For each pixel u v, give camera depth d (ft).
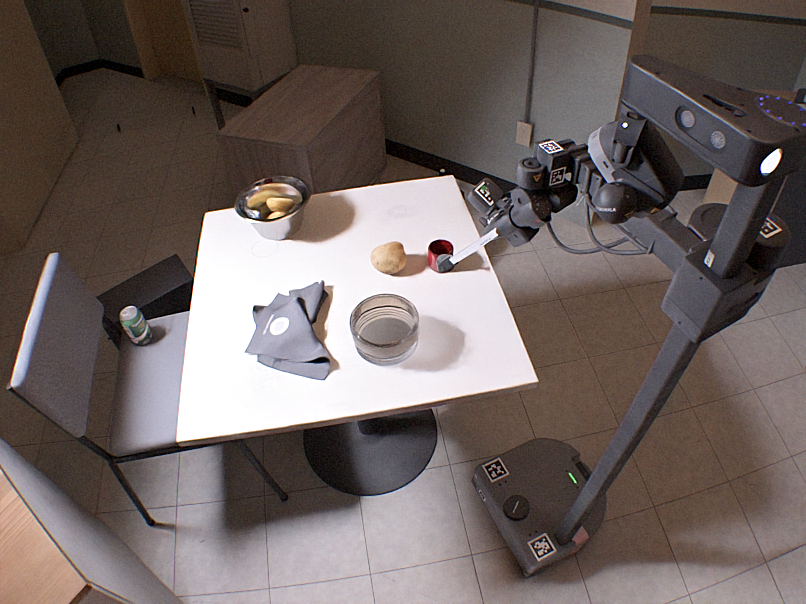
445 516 5.134
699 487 5.099
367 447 5.624
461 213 4.538
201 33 8.641
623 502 5.086
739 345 6.330
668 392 2.516
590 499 3.552
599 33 5.908
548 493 4.711
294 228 4.369
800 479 4.981
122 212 8.928
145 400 4.364
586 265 7.458
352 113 7.584
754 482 5.047
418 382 3.395
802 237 6.807
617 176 1.901
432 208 4.602
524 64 6.841
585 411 5.860
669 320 6.691
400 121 8.928
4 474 2.818
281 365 3.518
